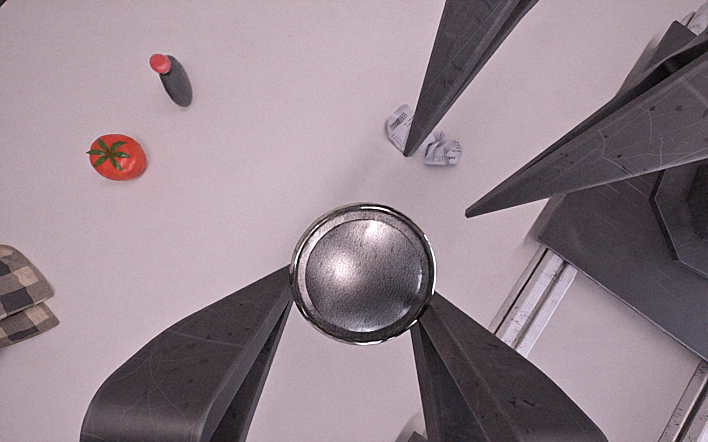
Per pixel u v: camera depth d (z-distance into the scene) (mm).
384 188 451
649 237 422
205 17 455
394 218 103
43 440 391
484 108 473
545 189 90
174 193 429
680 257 413
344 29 468
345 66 463
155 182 429
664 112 70
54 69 433
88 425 54
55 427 393
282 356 420
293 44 461
